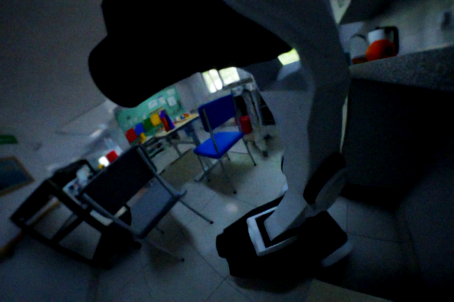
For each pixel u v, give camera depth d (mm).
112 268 369
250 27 64
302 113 123
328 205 191
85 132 1950
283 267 293
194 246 636
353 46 537
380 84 161
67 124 929
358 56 170
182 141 1647
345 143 406
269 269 307
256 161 1347
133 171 383
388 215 219
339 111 128
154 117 2713
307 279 255
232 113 931
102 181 252
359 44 422
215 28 62
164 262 511
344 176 151
